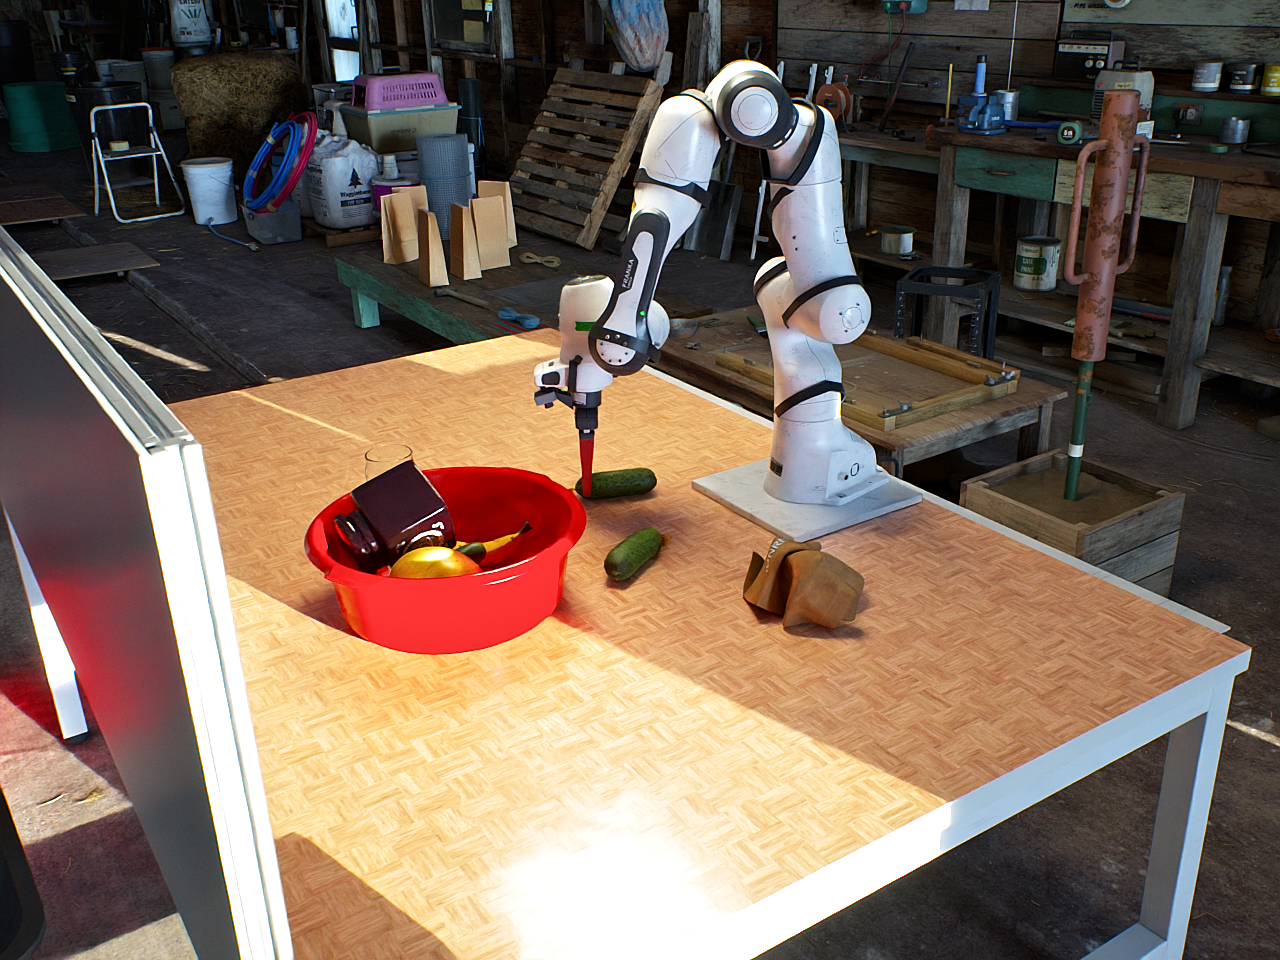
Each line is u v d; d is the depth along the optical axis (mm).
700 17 6680
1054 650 1623
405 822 1337
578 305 1949
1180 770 1693
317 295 6214
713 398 2575
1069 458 3039
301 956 1164
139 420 793
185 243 7429
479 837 1310
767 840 1293
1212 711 1636
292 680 1606
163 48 12149
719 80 1805
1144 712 1516
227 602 796
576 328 1961
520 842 1301
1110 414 4365
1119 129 2692
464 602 1591
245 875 871
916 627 1686
